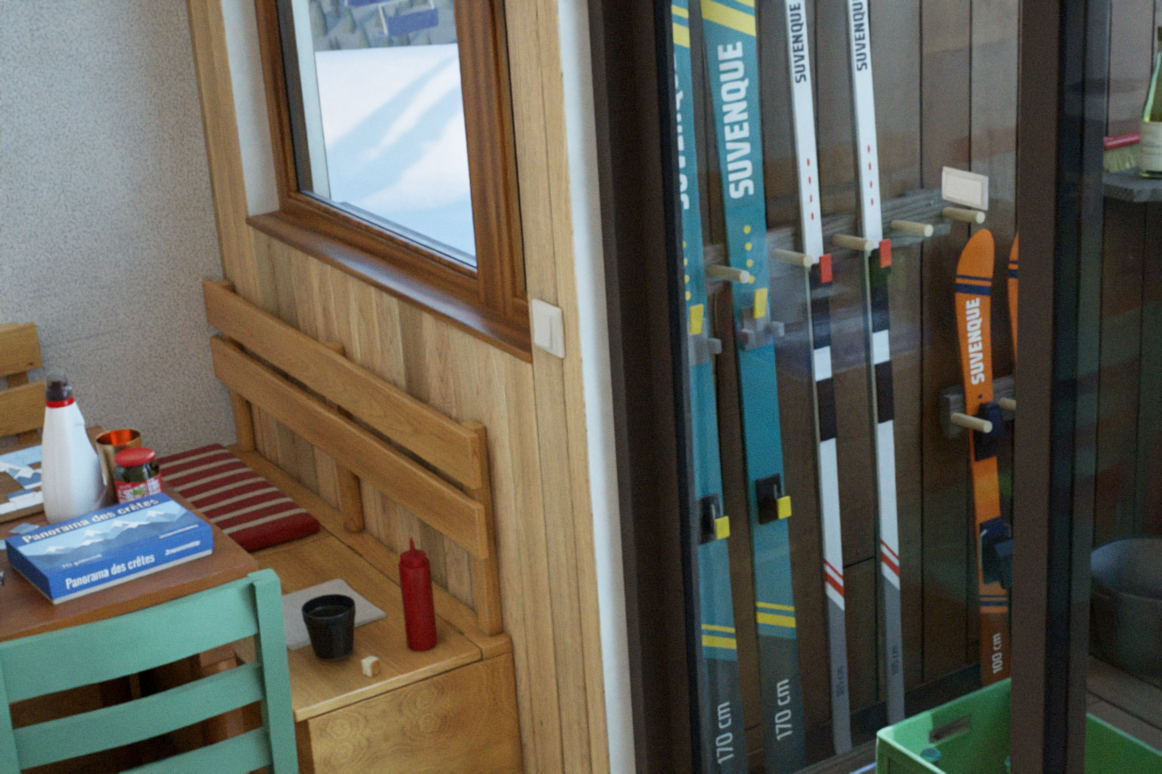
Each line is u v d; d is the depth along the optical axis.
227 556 3.074
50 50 3.910
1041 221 2.070
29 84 3.906
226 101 3.961
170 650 2.472
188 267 4.194
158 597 2.976
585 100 2.794
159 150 4.089
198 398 4.290
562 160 2.811
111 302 4.122
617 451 2.987
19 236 3.978
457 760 3.369
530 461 3.137
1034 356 2.130
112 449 3.266
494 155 3.153
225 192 4.097
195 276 4.209
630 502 2.989
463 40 3.151
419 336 3.402
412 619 3.318
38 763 2.458
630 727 3.163
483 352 3.192
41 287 4.031
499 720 3.395
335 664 3.314
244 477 4.056
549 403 3.030
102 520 3.121
